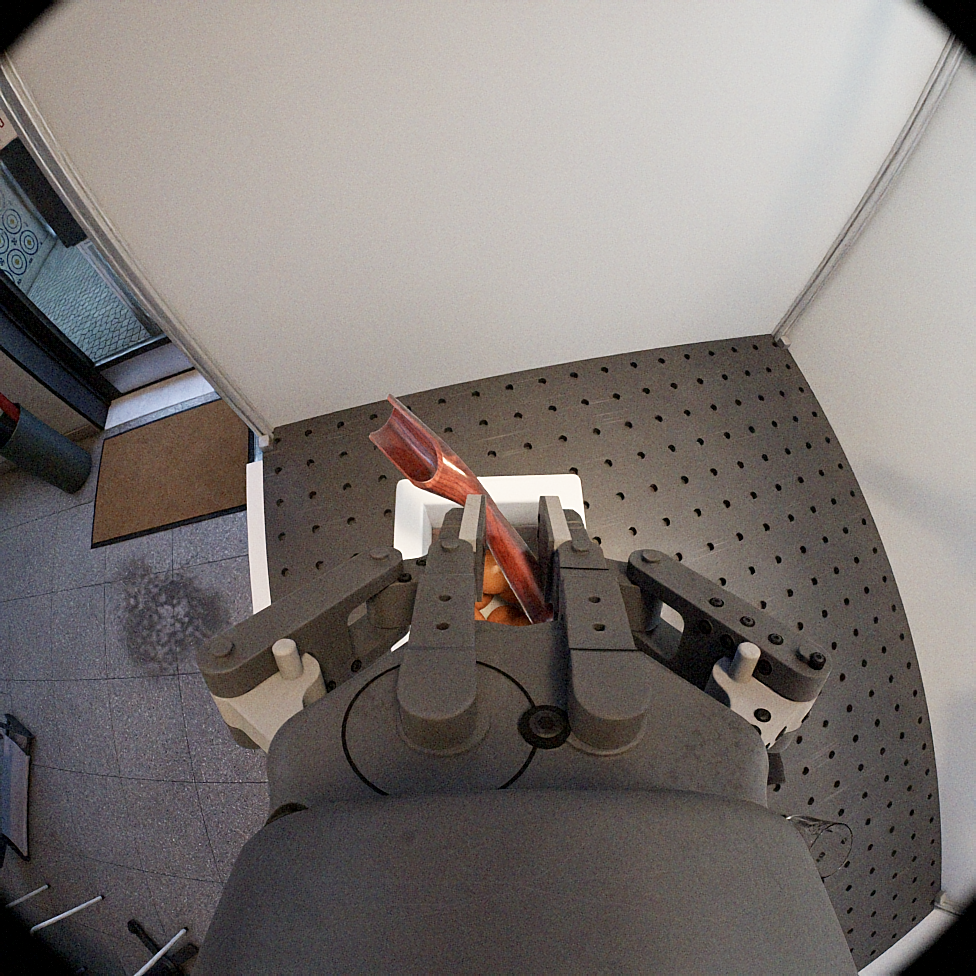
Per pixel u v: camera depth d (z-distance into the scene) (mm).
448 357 599
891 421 496
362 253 405
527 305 538
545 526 134
